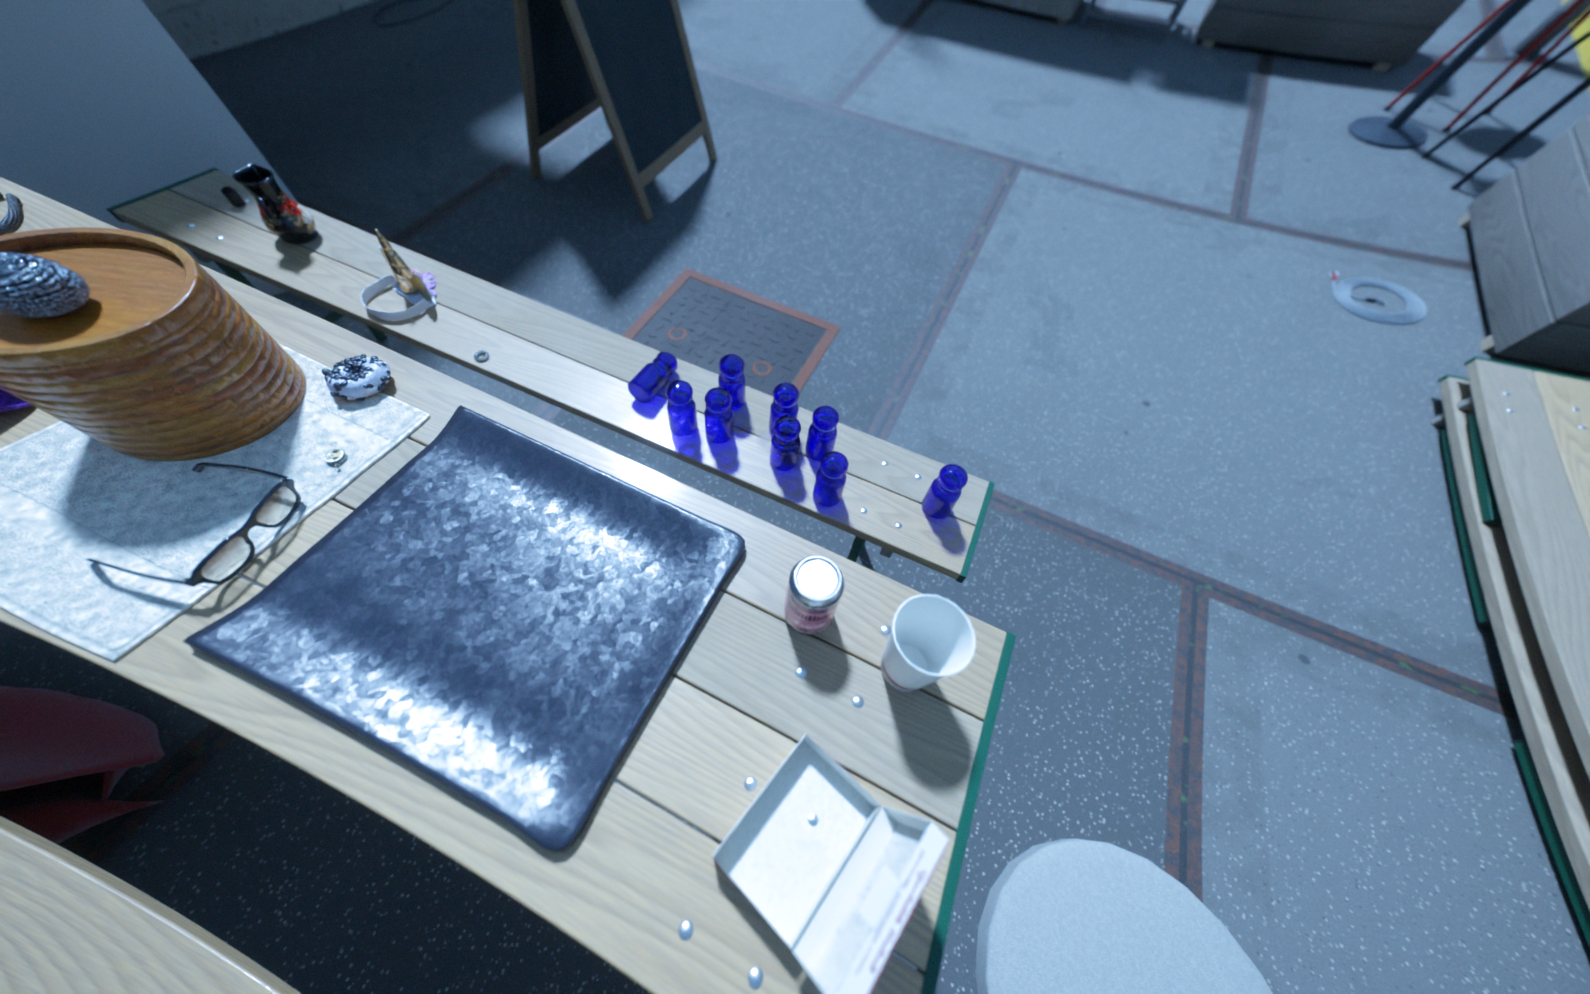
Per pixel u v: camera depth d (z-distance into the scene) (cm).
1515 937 133.6
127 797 128.9
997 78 341.8
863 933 53.1
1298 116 328.1
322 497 81.9
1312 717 152.9
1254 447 200.8
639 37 224.0
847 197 268.8
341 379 89.4
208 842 125.0
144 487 81.2
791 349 212.6
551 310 148.5
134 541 77.2
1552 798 142.6
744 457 127.4
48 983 79.7
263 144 254.4
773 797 65.5
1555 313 216.2
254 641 70.6
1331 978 126.1
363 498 82.6
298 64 289.8
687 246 241.5
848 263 242.5
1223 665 158.2
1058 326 229.0
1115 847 128.0
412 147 263.9
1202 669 157.2
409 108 280.2
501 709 68.7
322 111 271.7
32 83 157.1
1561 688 148.0
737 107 306.5
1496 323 232.9
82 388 72.2
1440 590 175.5
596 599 76.4
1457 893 136.3
